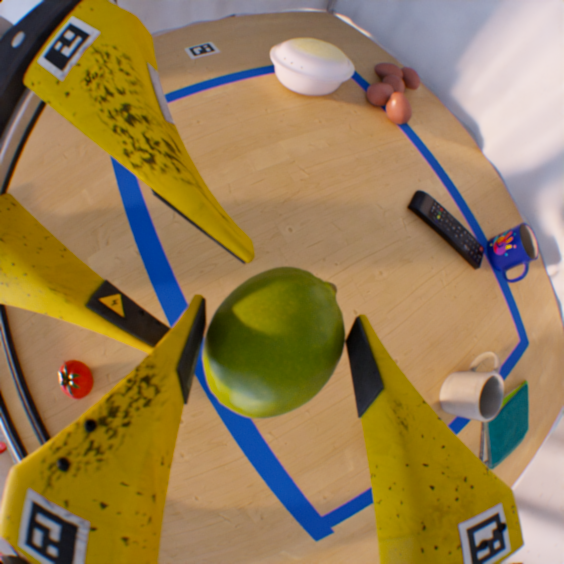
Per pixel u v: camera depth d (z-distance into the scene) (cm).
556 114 28.8
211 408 33.7
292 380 8.9
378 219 43.9
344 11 62.1
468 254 43.4
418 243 44.2
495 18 25.0
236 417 33.9
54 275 7.5
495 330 43.6
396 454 6.0
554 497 22.3
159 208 38.5
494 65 35.9
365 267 41.5
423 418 6.6
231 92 45.9
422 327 40.9
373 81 53.9
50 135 38.1
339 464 34.3
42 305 7.4
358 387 9.3
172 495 29.3
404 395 7.3
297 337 8.9
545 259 51.5
